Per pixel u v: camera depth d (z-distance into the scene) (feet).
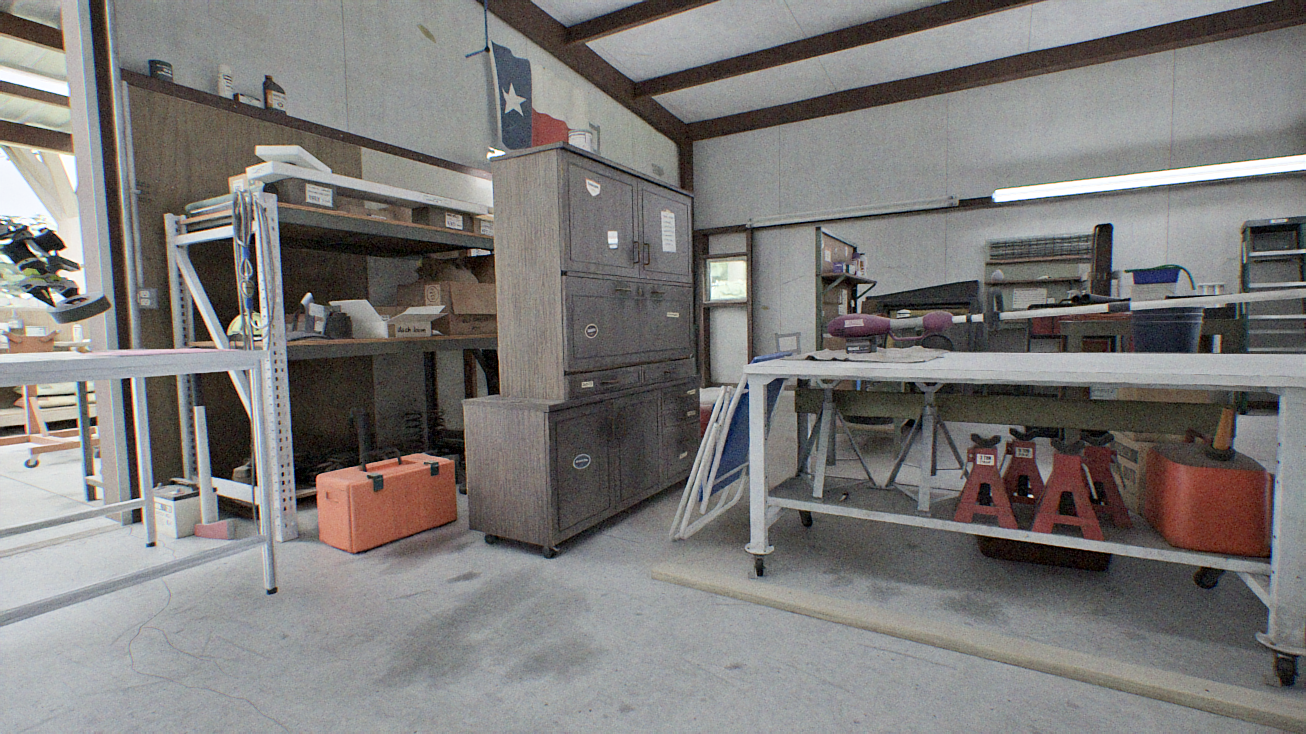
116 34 9.012
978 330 22.111
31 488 11.941
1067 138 20.366
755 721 4.532
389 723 4.600
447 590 6.897
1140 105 19.367
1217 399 6.465
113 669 5.430
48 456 15.065
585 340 8.170
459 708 4.761
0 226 5.869
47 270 6.063
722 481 8.416
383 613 6.375
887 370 6.156
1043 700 4.713
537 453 7.612
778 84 22.638
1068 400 6.935
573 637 5.801
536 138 18.317
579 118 20.057
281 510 8.550
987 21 18.401
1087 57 19.414
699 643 5.645
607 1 17.807
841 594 6.589
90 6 9.056
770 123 25.004
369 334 10.241
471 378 14.168
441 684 5.086
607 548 8.080
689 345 10.913
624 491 9.056
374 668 5.348
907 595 6.534
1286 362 5.863
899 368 6.104
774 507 7.673
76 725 4.666
